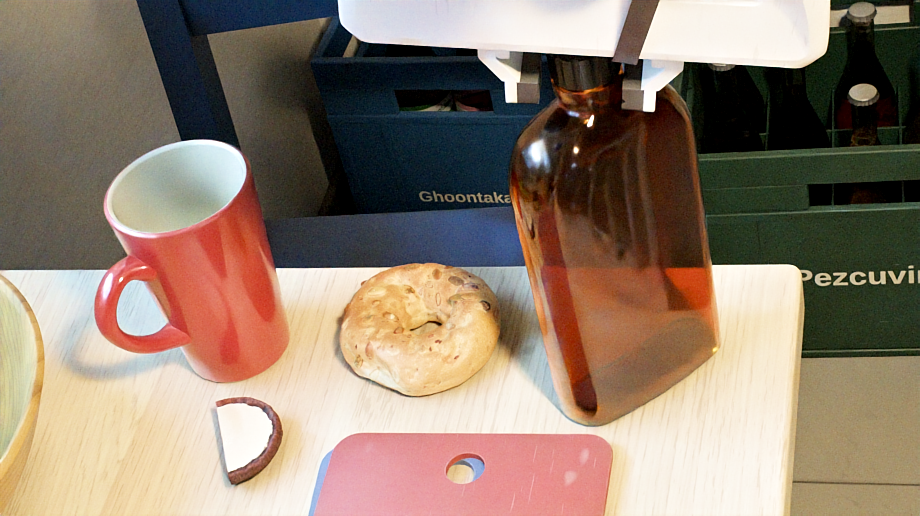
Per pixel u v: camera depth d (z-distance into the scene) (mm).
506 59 743
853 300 1805
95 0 1563
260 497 873
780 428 842
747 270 927
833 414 1809
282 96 2004
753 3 678
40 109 1466
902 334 1827
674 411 863
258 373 937
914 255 1749
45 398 959
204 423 920
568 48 712
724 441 842
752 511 808
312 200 2096
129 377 958
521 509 825
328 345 947
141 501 887
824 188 1907
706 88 2023
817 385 1843
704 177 1719
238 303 898
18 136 1430
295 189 2042
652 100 748
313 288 984
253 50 1921
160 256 865
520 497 830
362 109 1912
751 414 852
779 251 1774
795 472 1762
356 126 1932
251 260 890
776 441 836
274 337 932
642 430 858
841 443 1778
